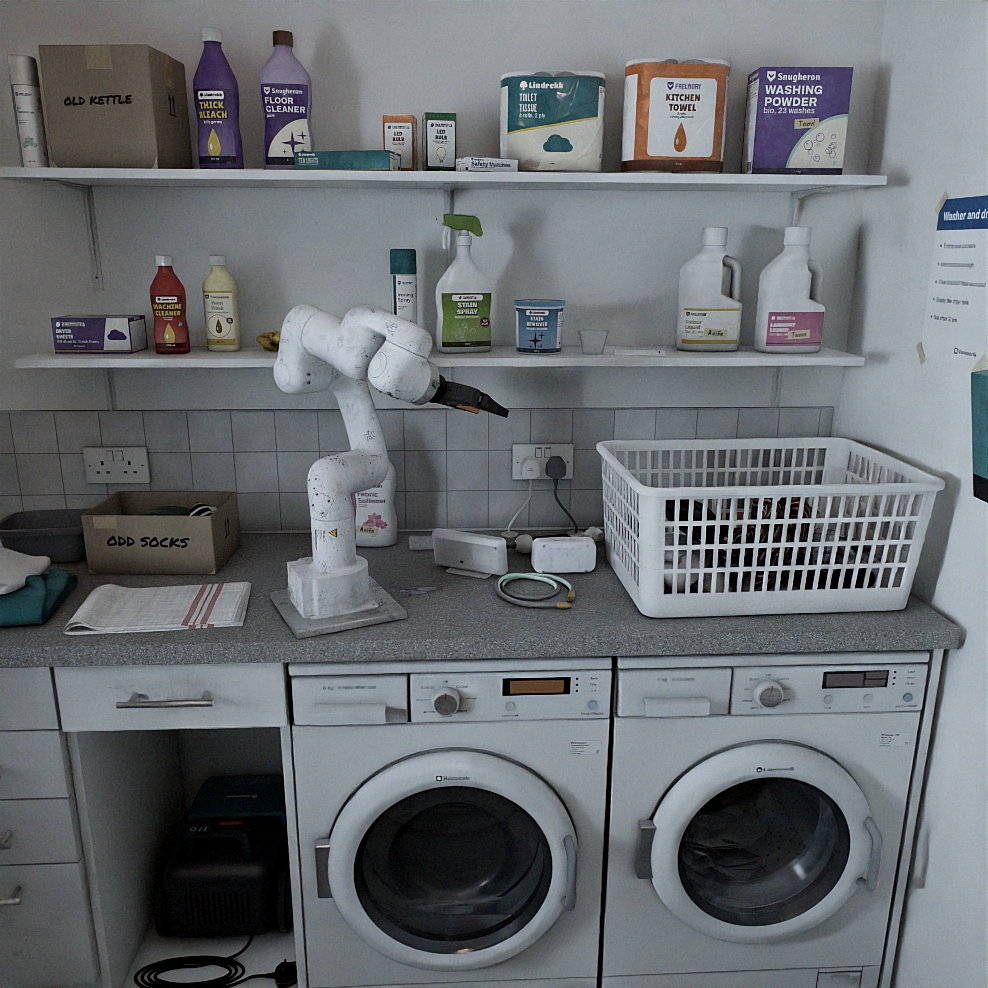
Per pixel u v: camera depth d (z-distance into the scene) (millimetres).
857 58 1896
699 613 1630
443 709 1596
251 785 2174
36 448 2023
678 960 1813
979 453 1454
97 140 1673
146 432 2026
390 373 1397
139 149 1674
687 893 1720
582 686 1623
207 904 1880
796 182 1729
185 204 1903
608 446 1908
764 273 1868
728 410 2086
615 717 1655
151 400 2015
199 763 2259
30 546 1872
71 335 1813
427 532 2118
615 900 1763
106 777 1760
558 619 1625
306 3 1810
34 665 1515
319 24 1822
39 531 1851
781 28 1871
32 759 1608
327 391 2031
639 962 1809
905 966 1830
